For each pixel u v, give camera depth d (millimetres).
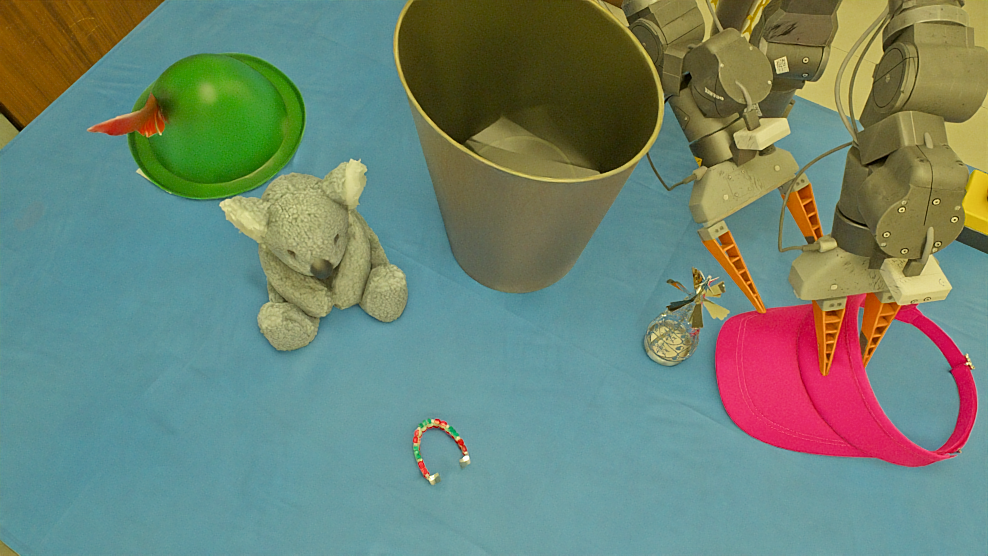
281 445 755
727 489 730
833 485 731
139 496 733
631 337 807
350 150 930
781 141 930
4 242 872
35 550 710
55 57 1536
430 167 683
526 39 717
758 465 741
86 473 744
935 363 789
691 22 696
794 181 590
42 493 735
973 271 841
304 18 1039
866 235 570
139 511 726
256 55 1007
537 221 629
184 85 813
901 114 502
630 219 878
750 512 720
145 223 882
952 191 479
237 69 859
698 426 760
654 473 738
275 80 978
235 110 841
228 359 800
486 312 823
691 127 716
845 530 711
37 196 902
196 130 835
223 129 844
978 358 792
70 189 907
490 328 814
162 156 894
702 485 732
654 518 718
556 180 549
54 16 1489
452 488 733
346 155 926
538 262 731
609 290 834
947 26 498
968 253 852
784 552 702
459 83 754
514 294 833
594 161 765
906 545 704
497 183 584
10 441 760
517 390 780
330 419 768
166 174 911
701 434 756
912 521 714
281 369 794
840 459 743
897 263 540
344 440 757
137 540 713
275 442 757
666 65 699
